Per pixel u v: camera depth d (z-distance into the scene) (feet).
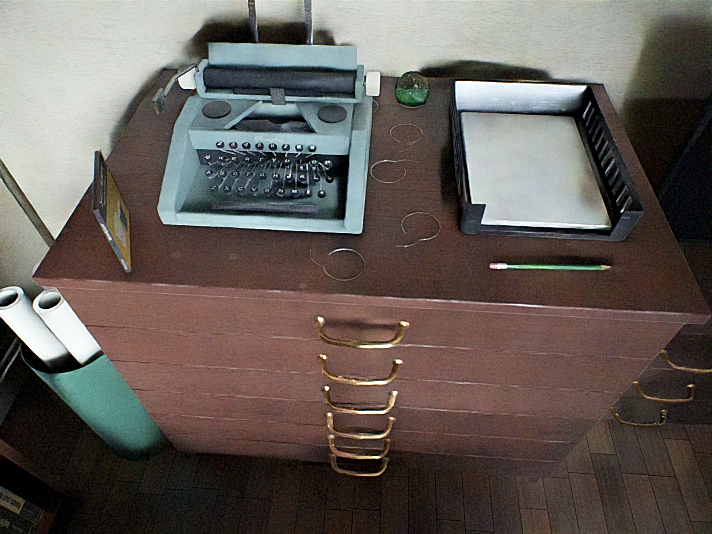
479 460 3.817
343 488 4.254
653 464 4.378
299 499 4.198
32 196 4.790
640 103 3.620
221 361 2.922
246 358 2.873
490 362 2.713
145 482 4.289
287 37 3.438
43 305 2.996
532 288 2.305
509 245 2.480
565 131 3.026
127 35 3.509
